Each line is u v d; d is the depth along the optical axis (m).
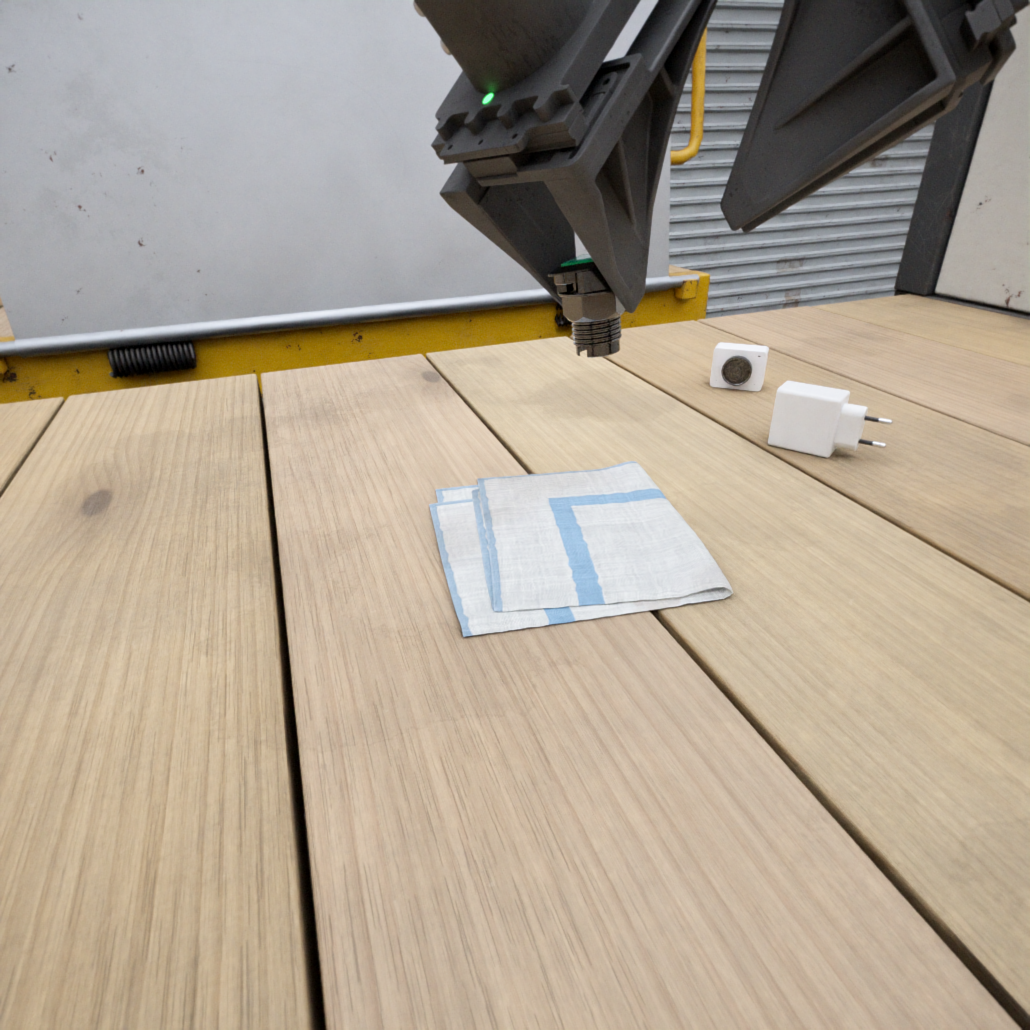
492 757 0.281
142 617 0.371
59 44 0.812
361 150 0.954
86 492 0.508
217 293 0.953
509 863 0.240
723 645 0.338
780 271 3.521
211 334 0.963
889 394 0.649
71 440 0.600
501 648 0.341
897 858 0.238
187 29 0.847
